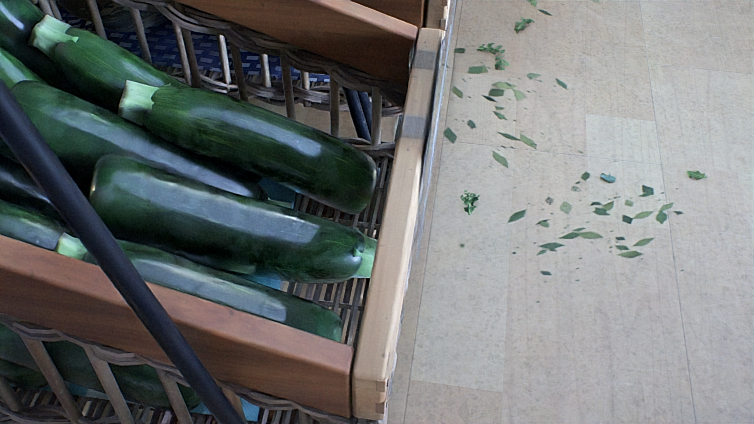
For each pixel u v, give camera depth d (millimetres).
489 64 773
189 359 310
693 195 656
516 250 614
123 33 665
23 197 461
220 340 319
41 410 425
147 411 434
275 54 520
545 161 681
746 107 733
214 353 328
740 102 738
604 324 568
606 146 695
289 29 492
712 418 519
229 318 322
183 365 311
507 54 784
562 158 684
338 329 429
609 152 690
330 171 492
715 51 791
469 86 750
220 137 468
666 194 656
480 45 794
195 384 321
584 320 570
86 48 479
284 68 522
